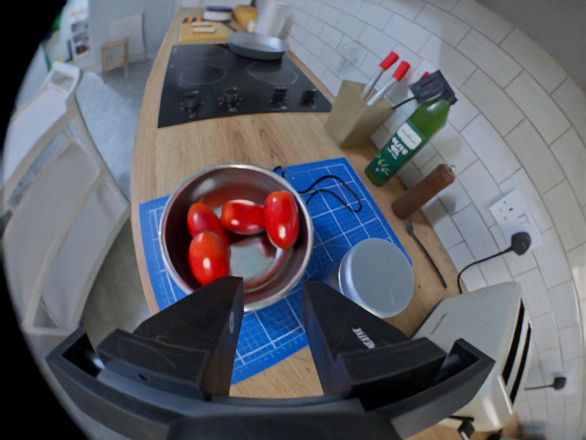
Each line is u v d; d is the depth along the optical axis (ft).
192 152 0.992
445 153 1.399
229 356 0.186
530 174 0.917
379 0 1.224
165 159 0.879
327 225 1.175
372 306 0.531
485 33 0.781
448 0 0.823
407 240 1.435
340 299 0.321
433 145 1.459
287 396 0.608
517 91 0.809
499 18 0.639
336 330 0.228
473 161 1.238
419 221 1.619
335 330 0.228
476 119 1.119
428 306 1.209
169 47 1.380
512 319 0.605
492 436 0.637
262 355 0.670
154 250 0.652
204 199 0.737
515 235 1.040
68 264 1.112
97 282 1.659
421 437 0.628
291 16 2.229
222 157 1.080
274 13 1.910
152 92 1.012
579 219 0.657
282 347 0.728
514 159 0.987
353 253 0.609
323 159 1.464
